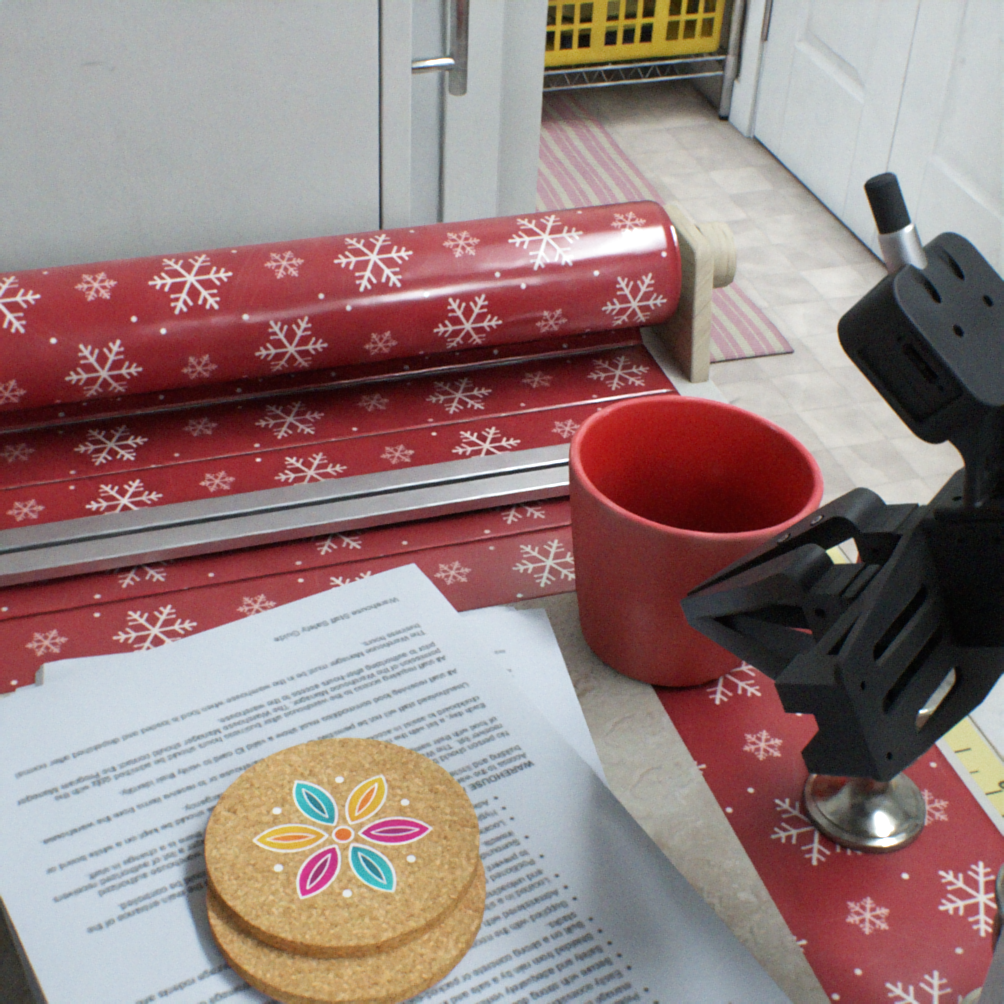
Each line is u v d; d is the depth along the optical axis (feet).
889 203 1.514
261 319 2.773
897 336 1.523
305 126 3.279
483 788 2.023
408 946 1.797
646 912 1.881
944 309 1.526
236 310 2.759
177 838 1.940
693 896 1.903
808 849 2.189
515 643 2.294
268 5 3.114
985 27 8.357
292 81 3.216
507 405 3.004
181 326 2.736
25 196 3.185
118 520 2.626
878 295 1.521
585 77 10.747
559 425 2.960
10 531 2.593
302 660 2.193
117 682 2.145
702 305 3.026
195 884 1.887
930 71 8.875
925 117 8.990
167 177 3.252
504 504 2.741
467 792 2.017
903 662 1.609
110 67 3.090
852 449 8.159
